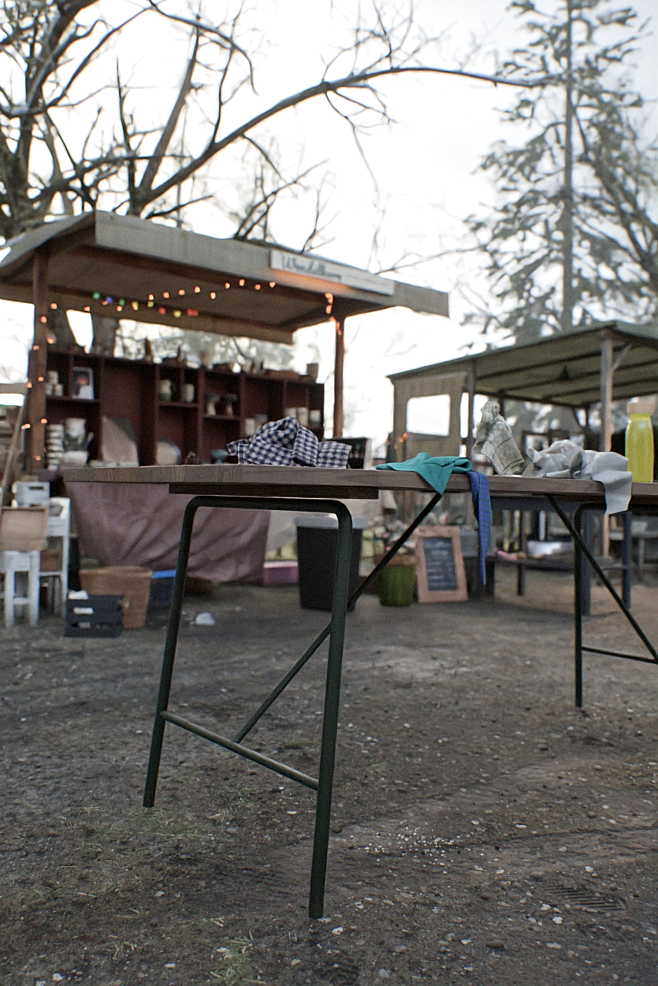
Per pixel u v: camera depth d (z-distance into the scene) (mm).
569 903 1506
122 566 4884
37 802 1932
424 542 5779
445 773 2198
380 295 5473
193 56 10550
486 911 1470
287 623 4665
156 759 1886
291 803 1961
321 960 1304
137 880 1557
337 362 6548
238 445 1701
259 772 2173
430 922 1428
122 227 4365
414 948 1345
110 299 6194
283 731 2551
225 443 6284
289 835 1777
